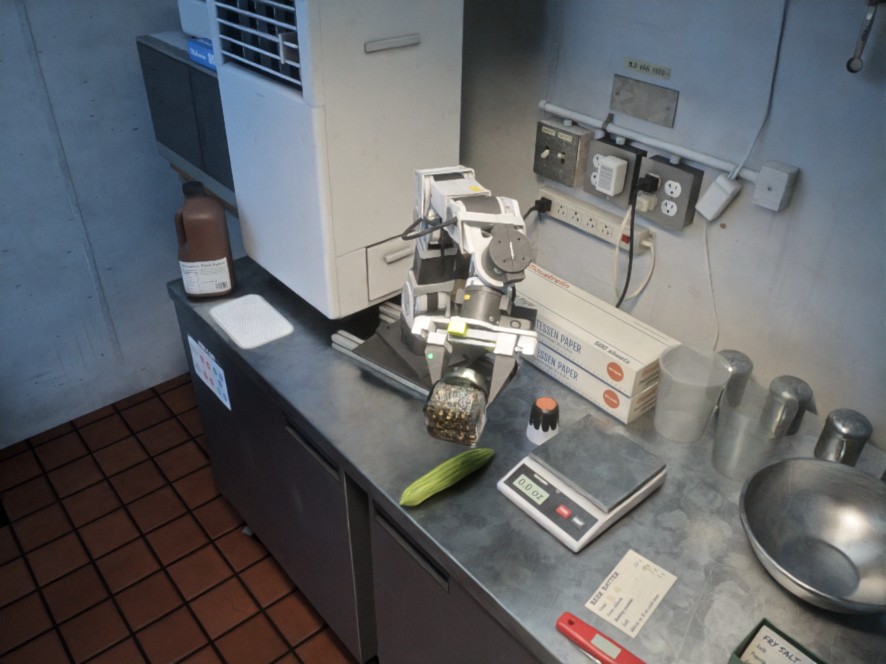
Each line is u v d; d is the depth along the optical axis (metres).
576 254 1.676
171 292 1.668
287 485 1.545
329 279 1.415
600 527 1.065
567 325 1.332
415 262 1.256
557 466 1.135
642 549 1.065
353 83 1.248
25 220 2.168
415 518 1.108
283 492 1.586
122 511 2.225
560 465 1.137
